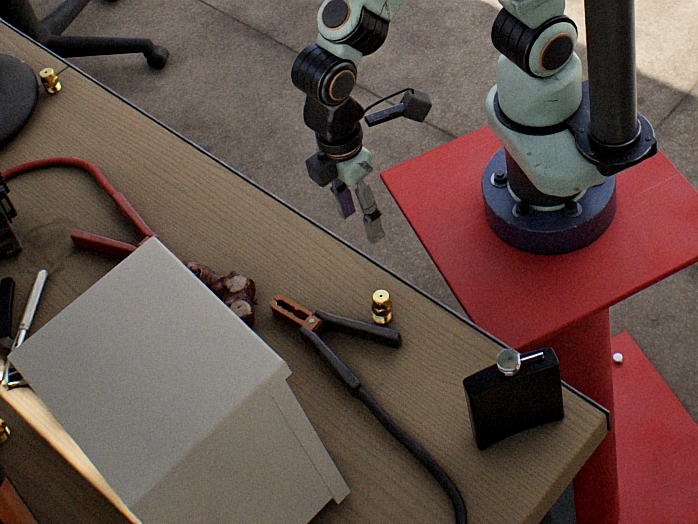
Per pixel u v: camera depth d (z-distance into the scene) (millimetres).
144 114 1640
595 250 1464
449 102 2875
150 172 1549
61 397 1024
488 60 2975
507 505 1151
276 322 1345
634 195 1524
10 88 1664
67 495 1209
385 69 2991
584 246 1468
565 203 1456
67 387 1030
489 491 1164
